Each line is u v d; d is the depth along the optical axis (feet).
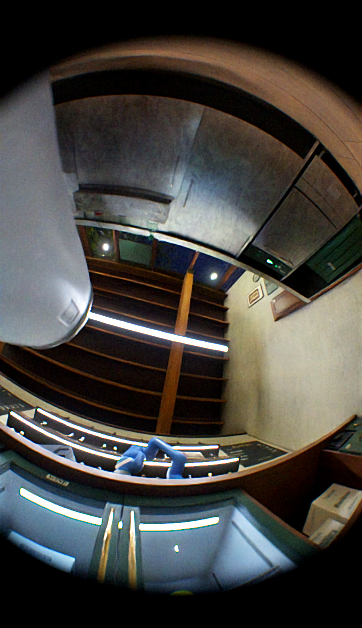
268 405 6.081
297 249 2.205
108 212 1.995
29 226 0.455
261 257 2.700
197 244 2.750
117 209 1.945
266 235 2.206
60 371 8.750
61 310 1.073
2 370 6.567
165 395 8.129
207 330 14.110
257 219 1.974
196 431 9.293
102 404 8.311
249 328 10.335
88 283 1.551
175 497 0.742
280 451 3.617
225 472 2.634
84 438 3.012
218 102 0.572
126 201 1.810
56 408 4.772
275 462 1.129
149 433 5.670
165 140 1.100
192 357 12.392
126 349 11.252
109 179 1.655
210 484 0.896
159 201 1.841
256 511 0.442
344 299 3.470
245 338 10.512
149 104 0.612
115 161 1.374
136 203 1.842
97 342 10.814
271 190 1.442
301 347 5.361
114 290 13.545
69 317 1.269
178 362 9.067
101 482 0.704
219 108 0.651
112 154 1.260
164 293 14.332
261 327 8.948
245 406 7.819
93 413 8.127
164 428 6.835
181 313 10.902
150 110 0.692
